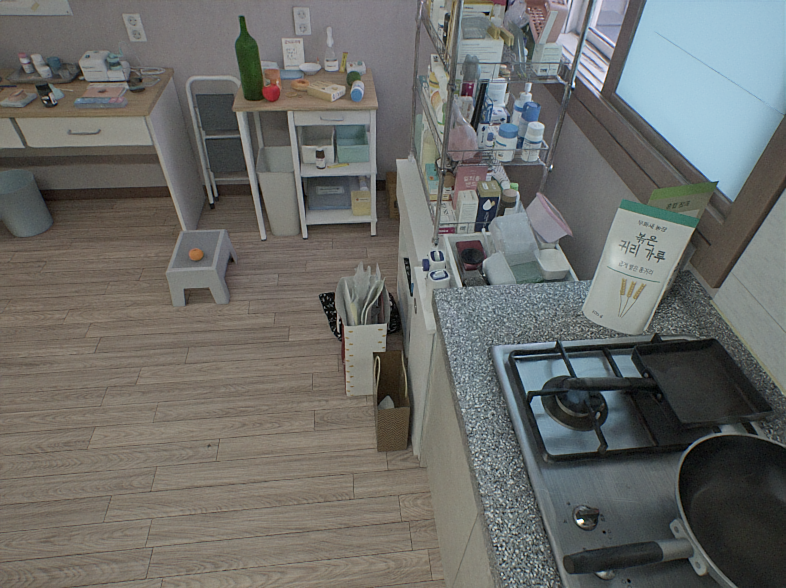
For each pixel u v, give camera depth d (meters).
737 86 1.018
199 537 1.557
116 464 1.721
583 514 0.764
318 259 2.557
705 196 1.042
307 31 2.380
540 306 1.147
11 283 2.353
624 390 0.939
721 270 1.037
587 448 0.880
